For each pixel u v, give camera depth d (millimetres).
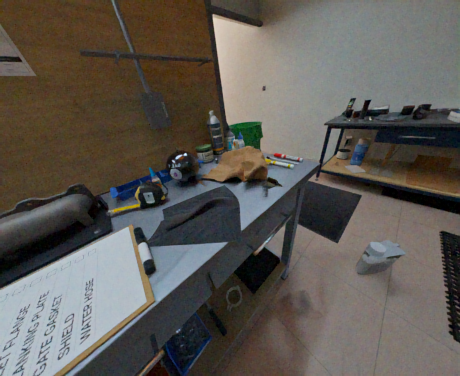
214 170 578
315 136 2485
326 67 1990
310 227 1353
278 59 2374
